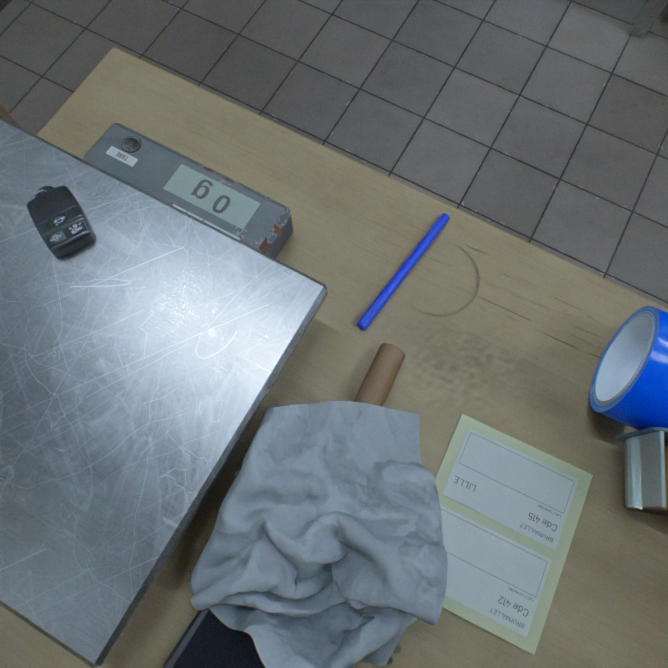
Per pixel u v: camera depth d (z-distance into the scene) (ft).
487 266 1.698
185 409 1.304
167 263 1.424
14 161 1.519
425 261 1.702
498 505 1.466
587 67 5.171
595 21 5.351
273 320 1.377
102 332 1.363
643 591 1.410
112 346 1.352
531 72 5.148
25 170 1.510
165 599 1.397
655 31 5.317
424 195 1.777
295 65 5.154
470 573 1.413
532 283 1.681
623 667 1.356
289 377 1.582
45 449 1.272
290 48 5.218
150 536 1.214
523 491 1.478
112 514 1.228
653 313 1.379
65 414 1.298
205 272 1.417
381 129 4.932
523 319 1.644
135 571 1.191
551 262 1.704
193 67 5.139
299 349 1.609
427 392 1.571
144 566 1.195
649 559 1.435
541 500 1.471
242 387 1.322
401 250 1.714
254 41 5.243
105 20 5.311
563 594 1.407
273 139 1.841
